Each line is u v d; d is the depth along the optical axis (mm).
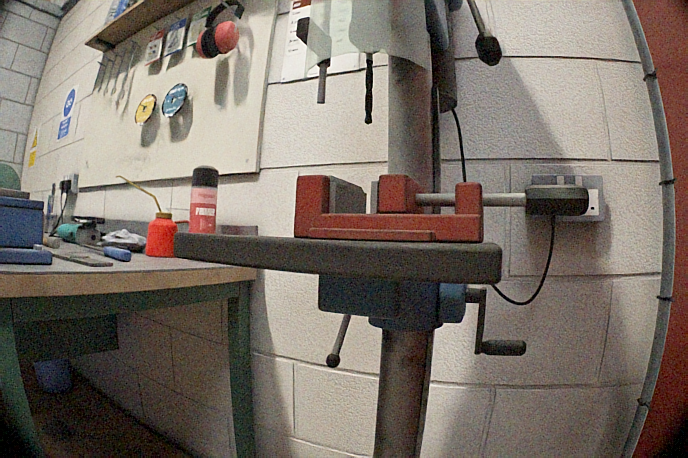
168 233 814
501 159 662
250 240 246
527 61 646
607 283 550
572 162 603
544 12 632
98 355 1159
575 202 262
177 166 982
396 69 517
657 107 485
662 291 464
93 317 892
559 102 616
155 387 992
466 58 702
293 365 795
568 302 580
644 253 521
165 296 595
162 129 1032
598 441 499
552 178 583
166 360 971
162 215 822
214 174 793
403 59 511
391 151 516
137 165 1072
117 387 1096
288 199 834
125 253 604
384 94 766
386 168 750
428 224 274
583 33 594
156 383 990
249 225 872
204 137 946
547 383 574
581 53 597
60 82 1606
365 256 212
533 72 641
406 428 463
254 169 864
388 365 482
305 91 845
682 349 355
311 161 820
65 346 773
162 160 1015
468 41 700
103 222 900
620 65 558
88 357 1207
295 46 868
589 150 586
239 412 780
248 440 777
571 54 606
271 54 901
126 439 868
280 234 834
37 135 1691
